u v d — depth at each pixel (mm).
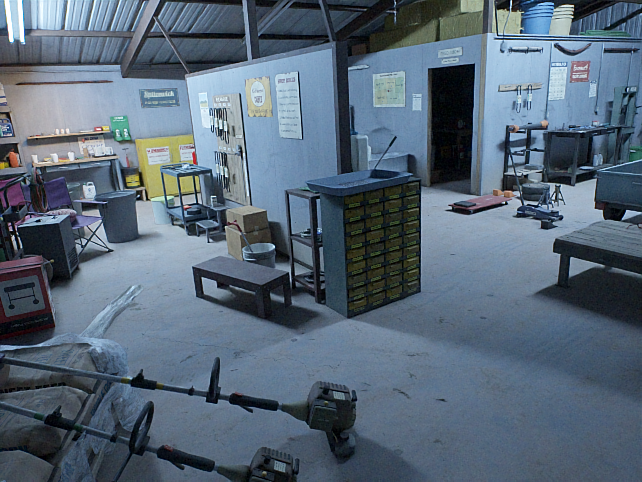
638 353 3024
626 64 9205
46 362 2401
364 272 3728
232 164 5940
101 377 2211
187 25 7464
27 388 2262
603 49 8611
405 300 3990
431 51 7882
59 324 3922
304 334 3517
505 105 7496
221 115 5732
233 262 4265
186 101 9218
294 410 2330
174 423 2617
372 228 3670
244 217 5033
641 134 9755
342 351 3253
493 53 7091
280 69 4512
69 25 6704
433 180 8982
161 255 5577
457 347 3218
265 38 8458
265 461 1976
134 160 8926
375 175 4025
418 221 3935
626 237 3943
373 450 2333
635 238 3907
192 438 2492
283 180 4923
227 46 8762
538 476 2121
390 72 8796
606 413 2497
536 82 7800
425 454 2288
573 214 6283
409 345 3279
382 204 3677
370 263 3740
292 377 2984
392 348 3254
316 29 8720
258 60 4840
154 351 3400
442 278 4409
